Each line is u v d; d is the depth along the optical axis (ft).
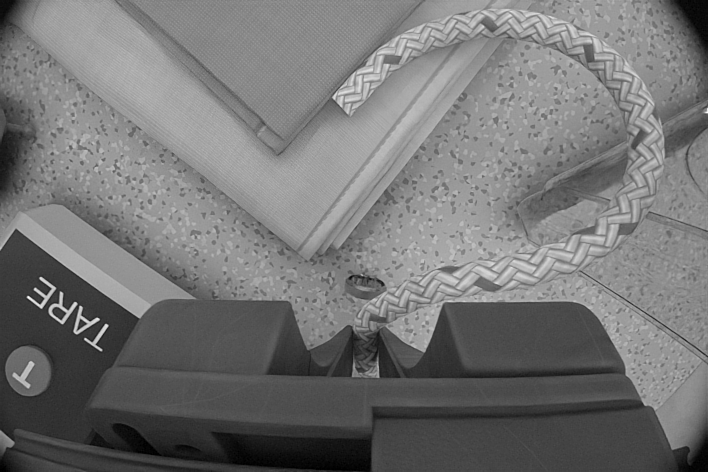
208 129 0.479
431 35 0.415
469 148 0.545
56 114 0.543
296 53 0.425
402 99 0.467
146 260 0.604
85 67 0.453
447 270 0.352
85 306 0.471
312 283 0.607
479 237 0.580
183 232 0.589
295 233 0.520
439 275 0.354
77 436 0.445
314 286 0.608
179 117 0.477
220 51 0.425
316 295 0.612
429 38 0.416
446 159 0.550
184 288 0.615
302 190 0.498
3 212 0.588
